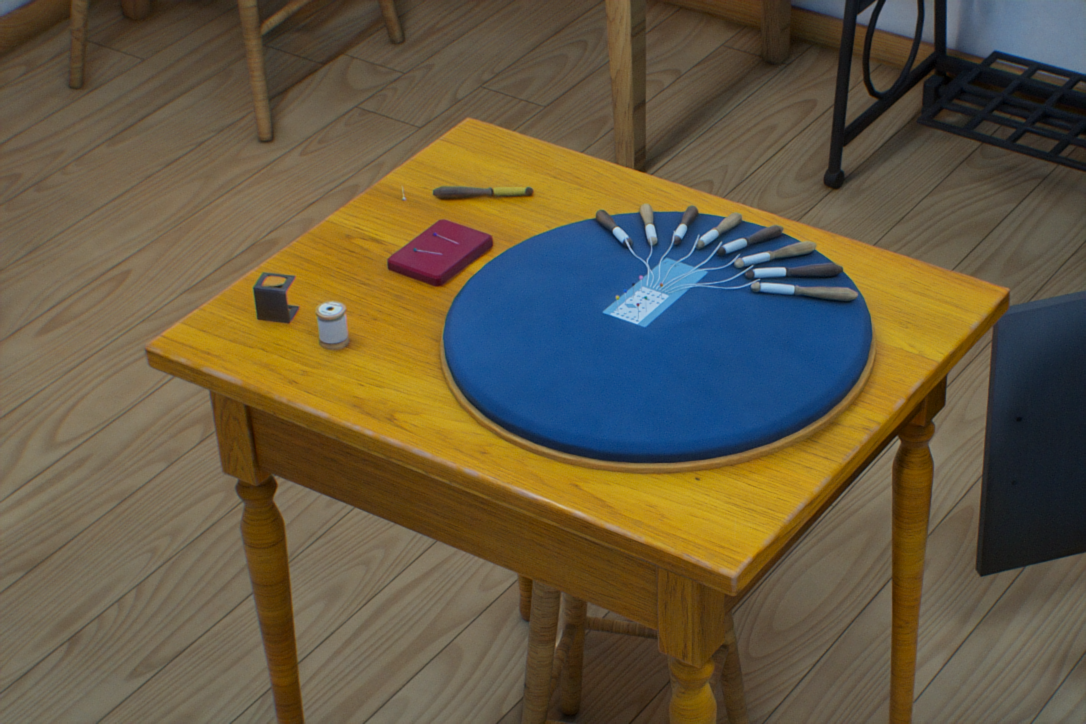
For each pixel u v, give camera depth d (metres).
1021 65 4.193
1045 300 2.907
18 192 4.128
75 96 4.384
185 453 3.558
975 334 2.569
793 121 4.304
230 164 4.198
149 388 3.685
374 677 3.179
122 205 4.095
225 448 2.605
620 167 2.819
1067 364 2.960
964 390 3.668
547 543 2.414
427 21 4.605
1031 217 4.049
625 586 2.385
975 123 4.026
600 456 2.368
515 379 2.430
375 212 2.745
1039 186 4.125
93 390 3.682
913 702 3.134
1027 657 3.200
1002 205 4.079
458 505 2.457
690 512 2.319
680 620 2.358
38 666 3.202
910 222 4.040
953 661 3.195
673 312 2.474
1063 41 4.254
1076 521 3.117
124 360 3.743
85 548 3.390
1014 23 4.288
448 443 2.407
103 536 3.411
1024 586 3.312
